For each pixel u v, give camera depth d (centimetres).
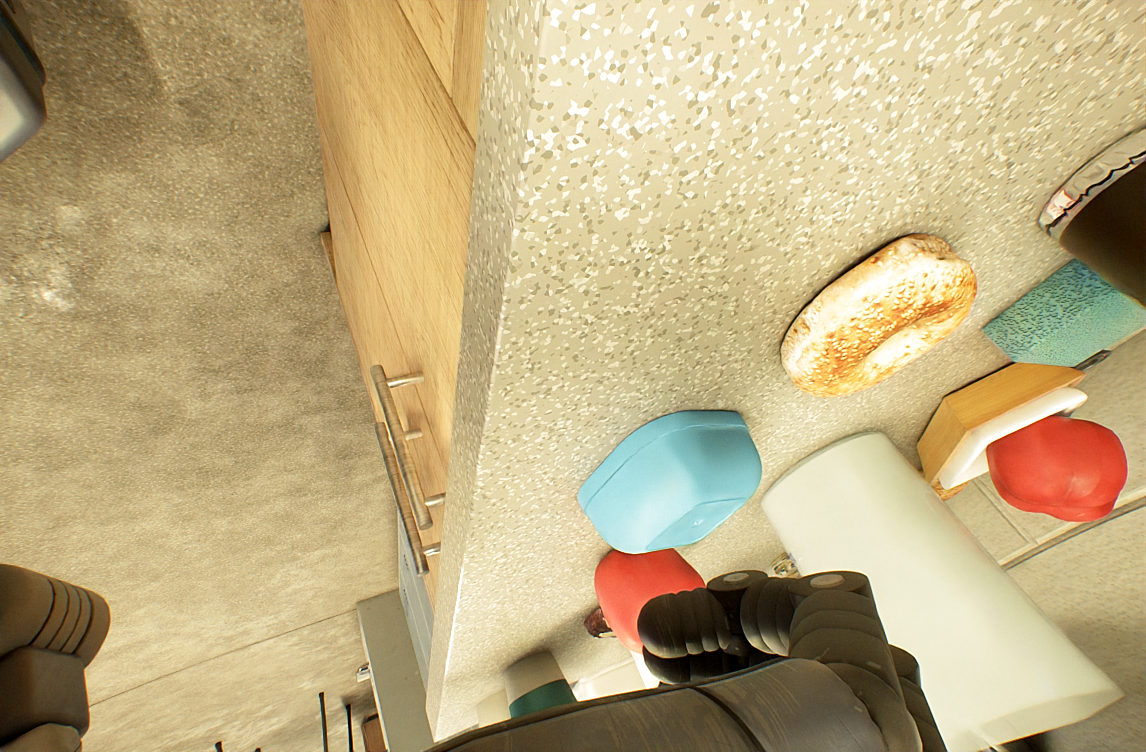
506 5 18.0
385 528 230.7
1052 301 42.4
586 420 32.7
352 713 391.0
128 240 113.8
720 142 21.6
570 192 20.6
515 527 39.5
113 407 140.5
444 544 45.2
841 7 19.5
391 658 258.7
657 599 13.4
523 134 18.7
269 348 144.7
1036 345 43.0
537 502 38.0
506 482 34.4
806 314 32.1
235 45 97.7
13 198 103.7
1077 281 41.6
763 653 13.7
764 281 29.4
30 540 163.1
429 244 48.9
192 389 145.0
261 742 359.2
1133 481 64.6
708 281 27.6
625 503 36.3
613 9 16.6
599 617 62.1
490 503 35.6
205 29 95.0
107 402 138.8
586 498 38.4
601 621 61.9
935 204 30.2
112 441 147.8
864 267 30.3
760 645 12.4
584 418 32.5
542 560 46.0
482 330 26.5
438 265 47.7
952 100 25.0
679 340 30.4
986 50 23.6
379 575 258.6
